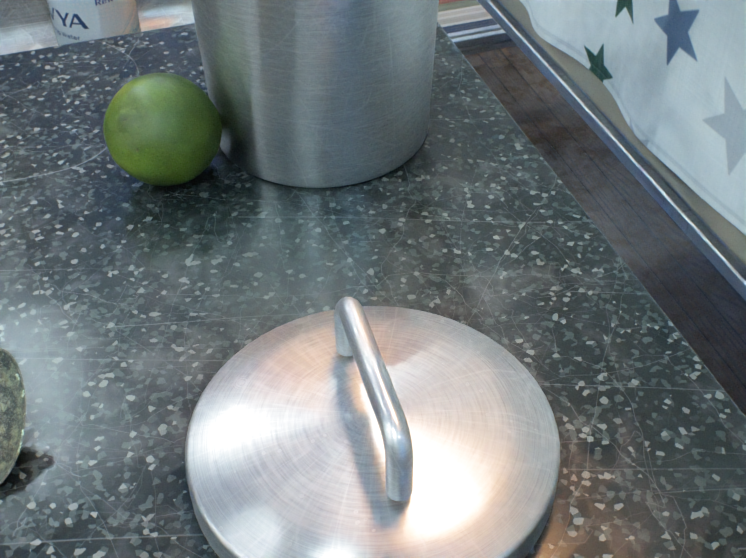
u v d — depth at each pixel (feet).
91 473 1.664
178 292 1.976
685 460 1.668
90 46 2.664
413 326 1.777
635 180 7.138
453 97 2.465
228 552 1.494
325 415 1.608
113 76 2.555
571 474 1.651
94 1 3.411
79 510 1.612
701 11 2.278
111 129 2.090
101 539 1.573
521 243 2.069
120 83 2.530
